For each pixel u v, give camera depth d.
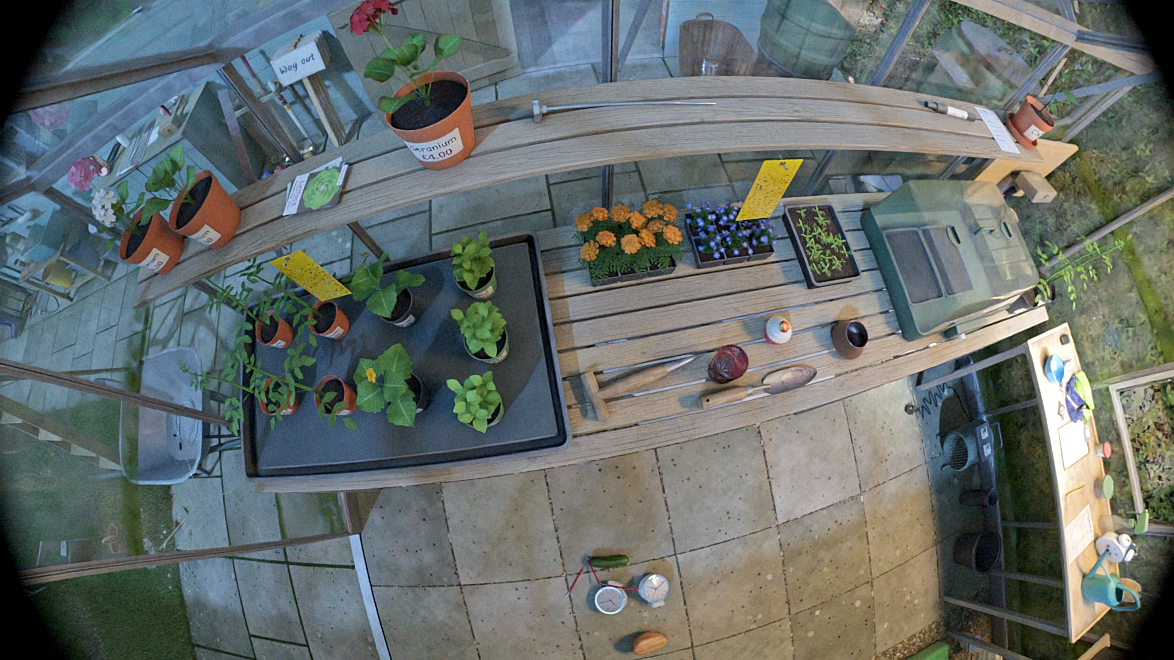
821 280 1.020
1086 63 0.752
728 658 1.430
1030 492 1.390
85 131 0.379
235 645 1.360
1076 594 0.703
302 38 1.575
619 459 1.712
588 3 2.629
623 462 1.708
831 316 1.036
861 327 0.973
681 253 1.091
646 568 1.575
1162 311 0.699
